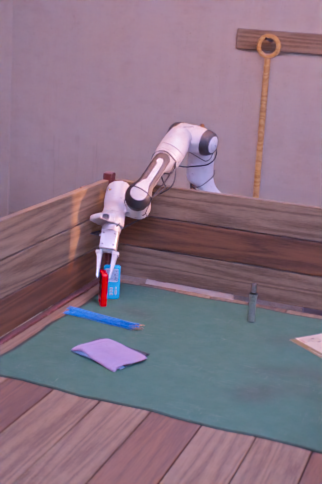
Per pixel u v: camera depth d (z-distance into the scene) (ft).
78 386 8.091
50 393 7.921
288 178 14.115
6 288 8.966
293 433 7.442
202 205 10.789
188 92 14.497
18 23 15.456
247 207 10.576
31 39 15.414
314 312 14.033
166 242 11.057
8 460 6.719
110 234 10.436
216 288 10.910
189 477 6.641
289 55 13.768
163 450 7.024
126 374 8.431
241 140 14.299
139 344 9.208
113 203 10.557
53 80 15.392
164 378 8.395
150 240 11.135
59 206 9.877
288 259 10.496
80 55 15.114
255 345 9.388
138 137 14.972
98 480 6.517
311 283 10.441
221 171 14.519
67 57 15.213
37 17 15.297
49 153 15.672
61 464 6.710
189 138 10.973
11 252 8.966
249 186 14.383
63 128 15.481
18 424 7.302
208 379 8.437
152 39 14.573
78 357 8.764
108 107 15.086
